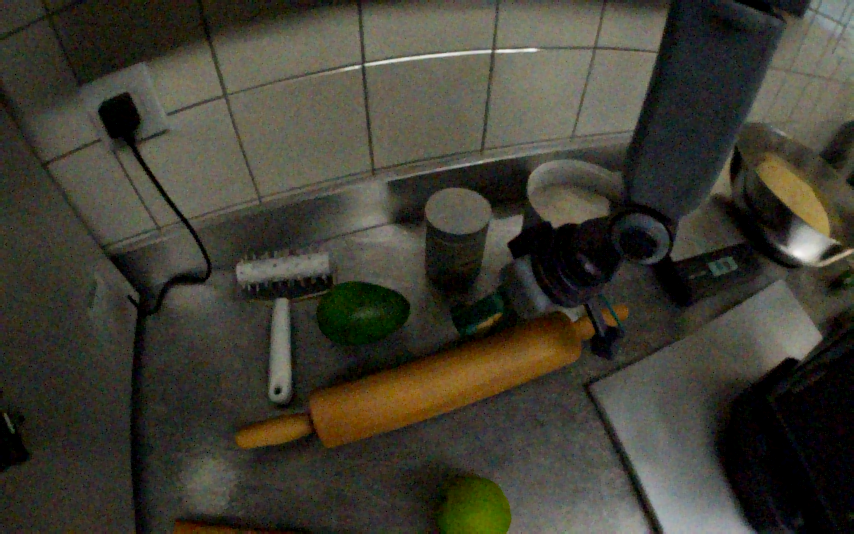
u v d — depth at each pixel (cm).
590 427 38.5
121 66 27.7
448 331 45.8
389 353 44.0
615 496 33.6
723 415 36.7
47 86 24.8
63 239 30.0
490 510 28.2
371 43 36.8
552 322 40.0
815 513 23.4
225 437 36.8
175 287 48.4
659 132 18.9
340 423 33.7
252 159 42.5
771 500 26.1
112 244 42.7
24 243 23.7
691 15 13.6
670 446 35.2
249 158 42.3
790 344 41.8
